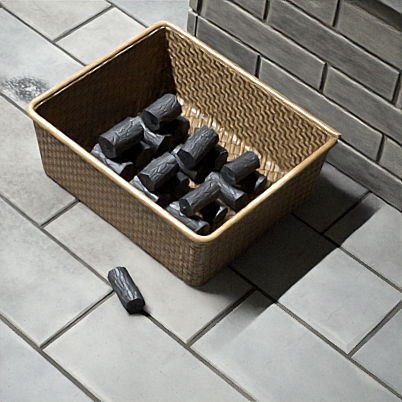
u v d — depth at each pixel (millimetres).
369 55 1707
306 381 1623
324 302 1716
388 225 1826
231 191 1792
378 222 1828
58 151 1751
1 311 1660
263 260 1759
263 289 1726
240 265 1749
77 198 1813
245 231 1701
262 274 1741
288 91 1875
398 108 1729
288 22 1788
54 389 1582
